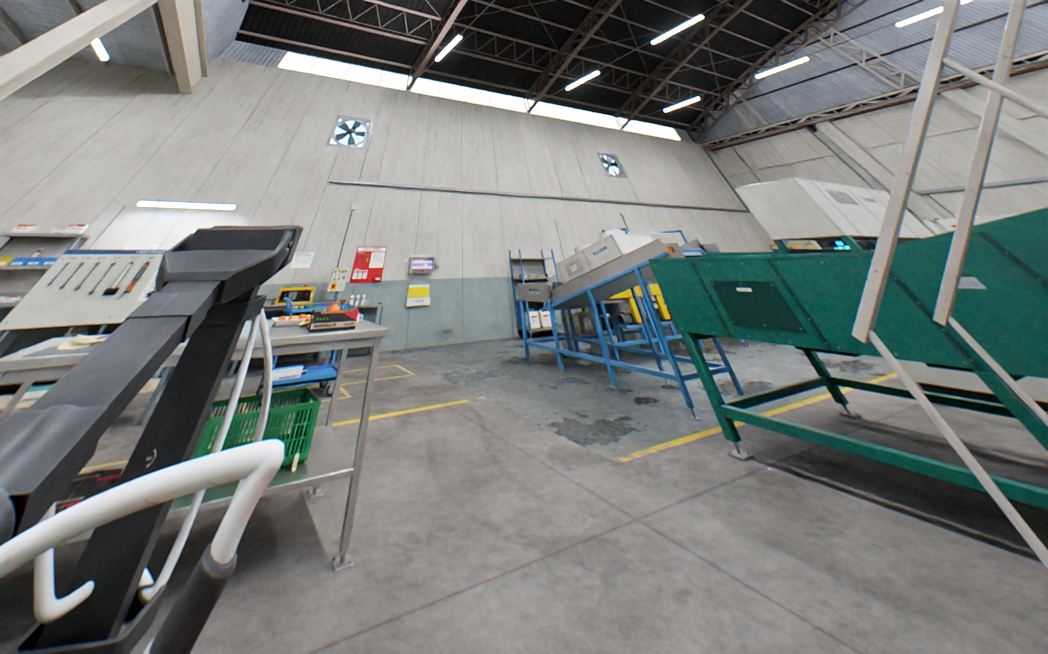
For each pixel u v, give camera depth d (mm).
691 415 2786
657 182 11269
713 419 2707
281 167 6669
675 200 10920
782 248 2425
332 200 6580
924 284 1872
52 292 3125
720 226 10832
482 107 10577
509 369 4134
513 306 6432
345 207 6578
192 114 6759
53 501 141
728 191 12620
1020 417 1519
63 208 4950
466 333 5789
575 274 4248
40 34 6007
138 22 5855
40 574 185
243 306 306
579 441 2409
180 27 5178
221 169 6204
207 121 6773
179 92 6998
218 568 80
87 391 171
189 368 273
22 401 2739
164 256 278
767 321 2323
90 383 175
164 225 5266
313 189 6594
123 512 88
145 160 5829
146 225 5179
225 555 82
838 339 2039
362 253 6074
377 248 6238
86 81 6426
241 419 1714
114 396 170
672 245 3456
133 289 3345
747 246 10611
